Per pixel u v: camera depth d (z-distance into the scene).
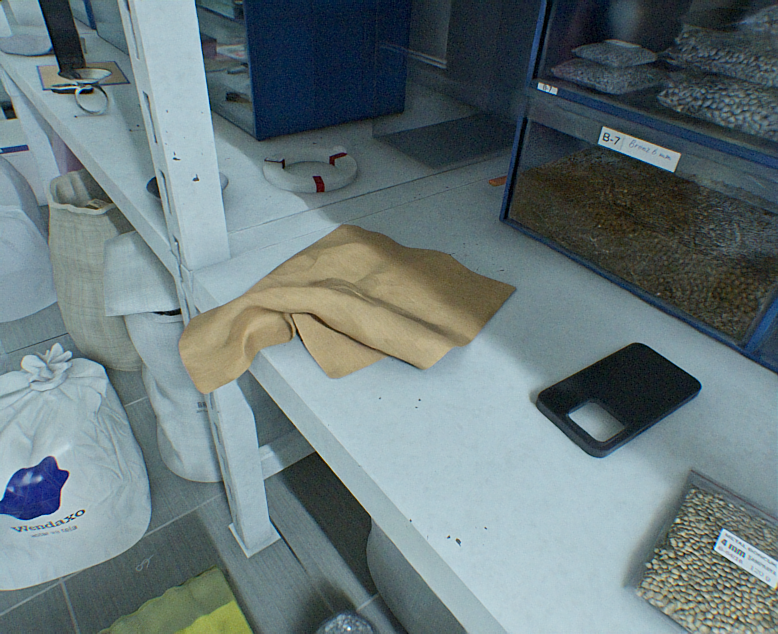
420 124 1.050
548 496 0.402
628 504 0.400
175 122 0.517
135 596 0.923
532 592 0.345
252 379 0.981
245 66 0.966
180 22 0.474
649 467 0.428
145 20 0.457
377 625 0.906
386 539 0.760
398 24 0.985
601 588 0.349
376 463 0.418
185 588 0.636
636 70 0.592
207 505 1.067
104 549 0.975
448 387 0.488
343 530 1.041
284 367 0.497
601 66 0.588
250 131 0.949
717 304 0.548
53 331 1.450
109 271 0.907
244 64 0.968
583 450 0.436
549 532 0.379
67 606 0.905
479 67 1.146
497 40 1.087
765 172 0.470
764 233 0.576
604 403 0.462
